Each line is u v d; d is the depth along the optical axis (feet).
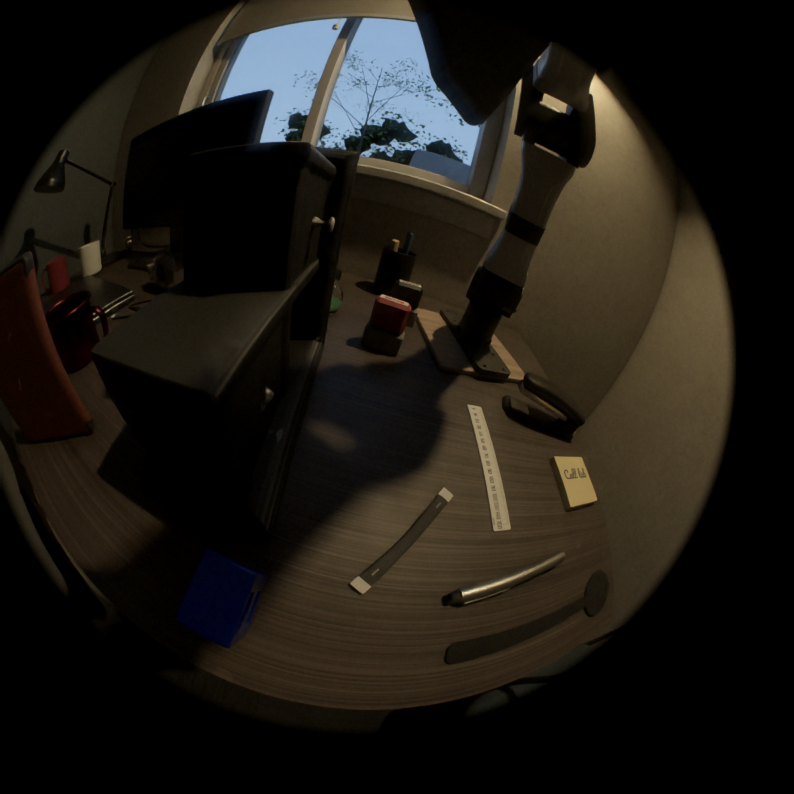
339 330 1.166
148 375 0.234
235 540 0.382
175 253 1.658
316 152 0.354
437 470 0.654
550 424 0.880
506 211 1.370
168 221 1.355
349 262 1.891
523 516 0.530
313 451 0.633
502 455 0.733
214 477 0.385
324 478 0.574
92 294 0.837
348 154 0.548
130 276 1.255
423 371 1.045
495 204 1.367
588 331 1.649
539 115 0.303
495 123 1.075
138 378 0.240
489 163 1.338
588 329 1.639
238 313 0.388
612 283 1.306
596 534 0.411
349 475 0.596
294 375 0.760
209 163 0.316
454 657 0.181
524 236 0.729
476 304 1.198
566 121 0.253
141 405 0.276
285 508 0.483
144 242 2.044
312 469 0.587
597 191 0.920
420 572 0.398
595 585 0.218
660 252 0.792
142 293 1.087
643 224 0.788
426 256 1.739
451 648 0.207
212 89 1.039
